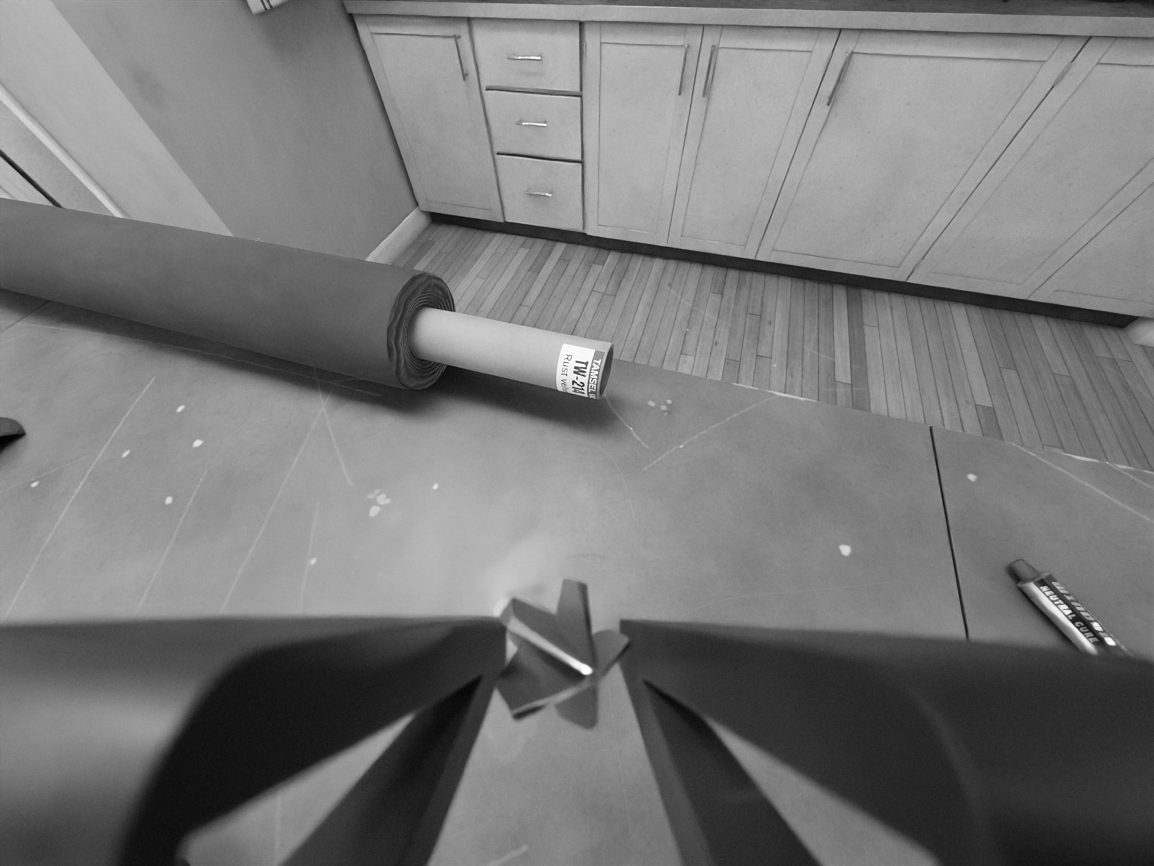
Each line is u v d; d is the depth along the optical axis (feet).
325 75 5.103
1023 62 3.765
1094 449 4.450
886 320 5.682
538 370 1.317
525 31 4.743
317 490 1.389
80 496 1.418
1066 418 4.681
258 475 1.433
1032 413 4.739
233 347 1.805
